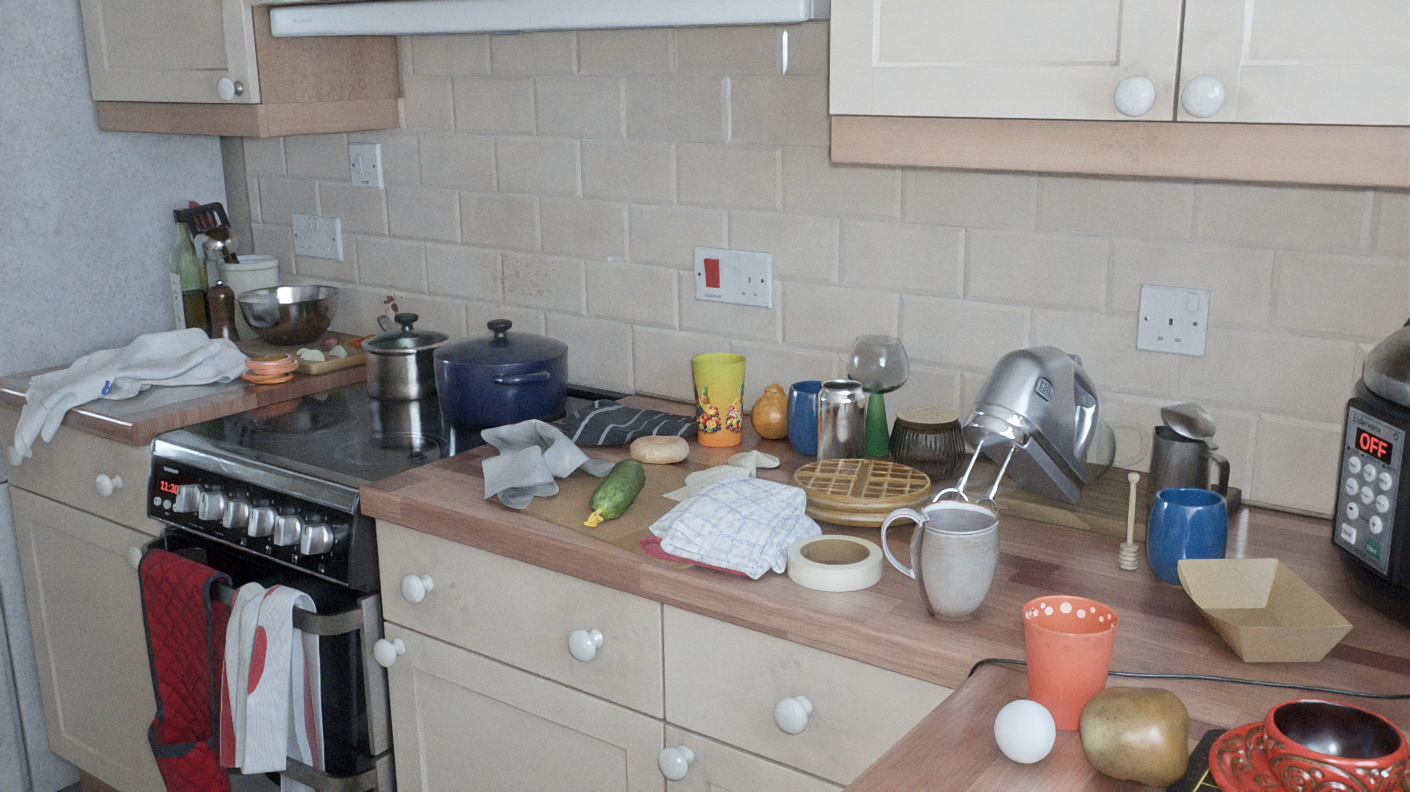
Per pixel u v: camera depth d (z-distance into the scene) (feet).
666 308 6.961
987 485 5.407
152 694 7.415
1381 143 3.894
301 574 6.170
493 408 6.650
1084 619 3.702
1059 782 3.334
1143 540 4.941
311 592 6.061
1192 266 5.276
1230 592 4.361
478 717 5.682
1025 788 3.309
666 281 6.921
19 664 8.258
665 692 4.943
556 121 7.143
